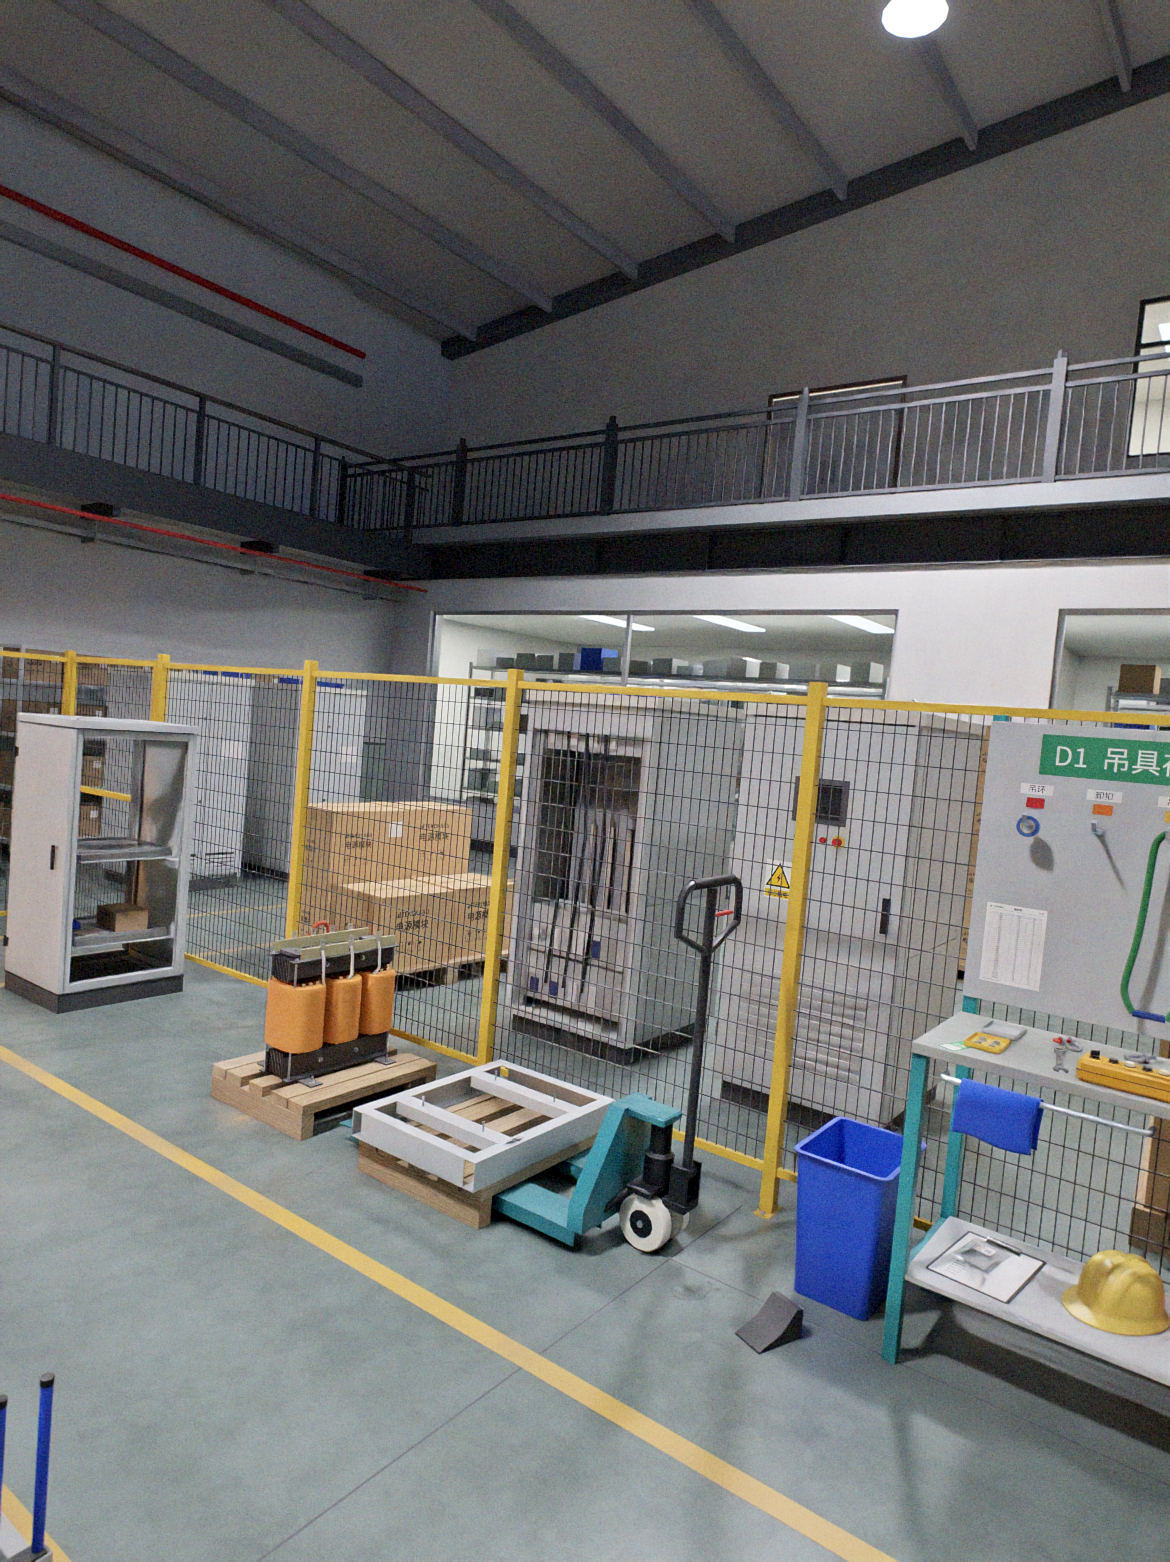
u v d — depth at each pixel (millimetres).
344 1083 4026
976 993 3013
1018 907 2943
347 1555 1948
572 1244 3111
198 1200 3269
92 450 11330
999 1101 2466
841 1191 2913
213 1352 2518
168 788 5654
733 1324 2828
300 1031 3958
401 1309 2766
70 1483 2067
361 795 13311
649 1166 3203
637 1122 3296
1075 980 2850
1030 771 2926
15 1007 5040
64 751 4954
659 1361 2633
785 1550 2050
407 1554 1963
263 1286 2820
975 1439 2434
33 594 9699
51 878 5025
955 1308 3007
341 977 4132
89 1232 3023
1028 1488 2284
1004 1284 2678
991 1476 2312
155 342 11796
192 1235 3054
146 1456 2157
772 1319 2789
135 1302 2696
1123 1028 2776
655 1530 2073
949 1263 2764
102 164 11107
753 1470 2268
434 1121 3524
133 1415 2276
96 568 10167
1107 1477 2341
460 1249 3104
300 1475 2140
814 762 3410
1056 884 2881
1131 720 2847
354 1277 2902
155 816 5733
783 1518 2133
